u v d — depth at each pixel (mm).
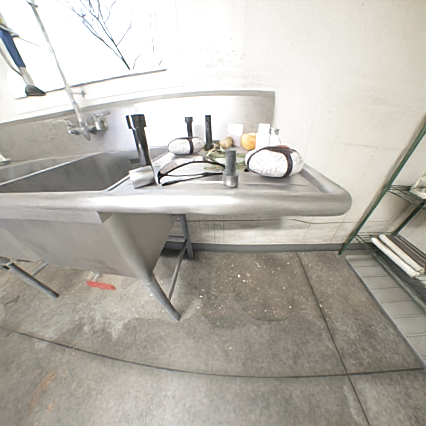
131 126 249
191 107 604
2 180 601
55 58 457
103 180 773
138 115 243
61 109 645
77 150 736
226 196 193
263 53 499
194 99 583
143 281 451
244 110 599
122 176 784
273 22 437
